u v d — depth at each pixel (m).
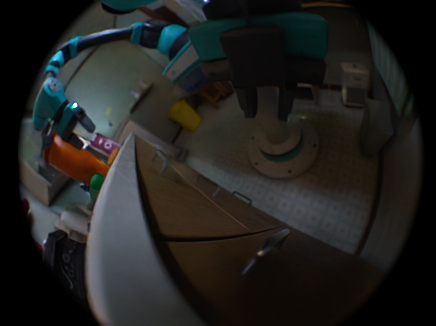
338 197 0.438
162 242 0.060
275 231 0.243
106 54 0.794
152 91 1.605
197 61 0.292
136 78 1.345
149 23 0.202
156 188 0.144
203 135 1.564
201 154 1.394
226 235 0.122
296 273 0.073
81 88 0.740
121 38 0.198
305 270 0.080
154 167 0.250
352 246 0.254
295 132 0.640
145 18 0.536
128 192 0.069
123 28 0.164
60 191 0.234
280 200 0.663
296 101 0.876
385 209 0.138
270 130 0.602
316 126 0.682
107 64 0.901
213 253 0.075
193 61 0.294
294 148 0.622
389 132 0.156
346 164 0.463
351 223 0.323
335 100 0.617
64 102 0.091
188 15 2.130
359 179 0.374
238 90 0.098
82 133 0.987
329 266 0.092
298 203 0.585
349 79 0.350
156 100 1.703
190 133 1.854
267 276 0.063
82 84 0.725
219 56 0.066
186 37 0.272
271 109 0.485
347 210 0.371
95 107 1.044
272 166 0.750
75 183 0.398
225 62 0.070
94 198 0.112
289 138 0.652
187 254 0.061
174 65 0.329
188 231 0.091
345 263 0.102
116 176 0.075
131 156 0.161
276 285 0.052
